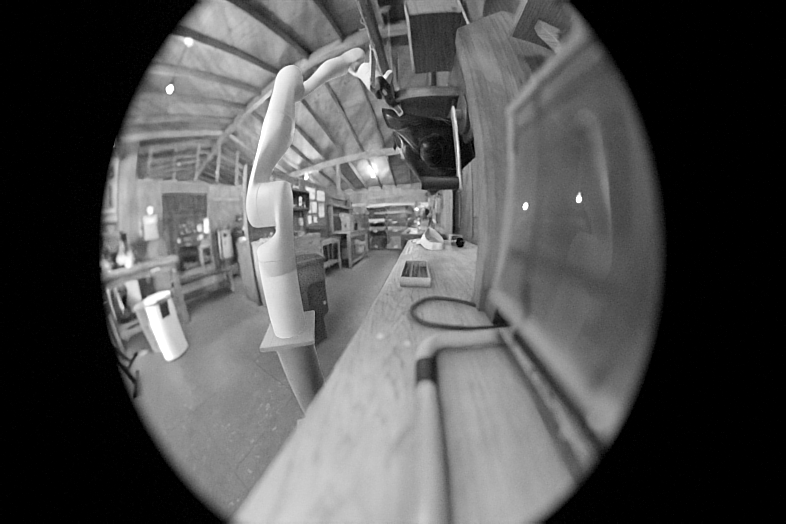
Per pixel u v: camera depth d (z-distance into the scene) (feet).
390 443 0.224
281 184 0.858
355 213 21.717
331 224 12.143
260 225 0.872
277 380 2.649
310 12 2.286
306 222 9.504
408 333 0.623
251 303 6.023
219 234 7.840
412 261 1.599
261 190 0.787
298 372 0.976
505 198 0.594
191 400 1.089
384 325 0.689
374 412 0.302
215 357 2.512
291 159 13.344
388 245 19.566
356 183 19.652
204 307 4.649
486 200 0.625
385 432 0.250
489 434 0.192
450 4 0.967
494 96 0.505
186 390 1.178
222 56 2.019
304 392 1.011
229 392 1.835
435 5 1.043
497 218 0.621
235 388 2.003
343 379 0.402
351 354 0.511
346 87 6.865
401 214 20.101
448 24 1.265
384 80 1.322
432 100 3.319
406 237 6.098
